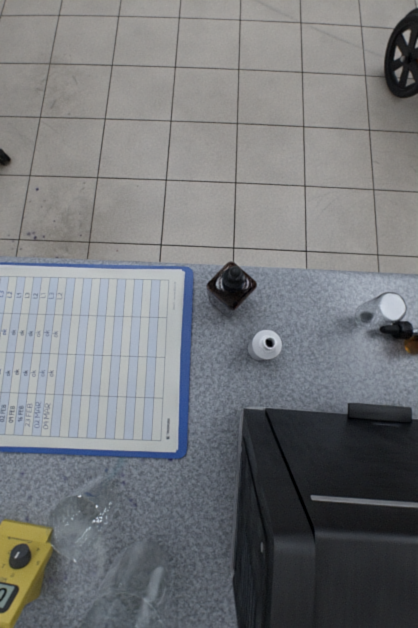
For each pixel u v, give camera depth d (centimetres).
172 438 38.5
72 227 141.6
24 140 149.8
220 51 158.7
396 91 150.1
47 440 38.4
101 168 146.9
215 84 155.1
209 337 41.1
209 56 158.2
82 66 157.4
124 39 160.3
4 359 40.2
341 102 153.1
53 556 36.5
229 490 37.8
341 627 17.4
